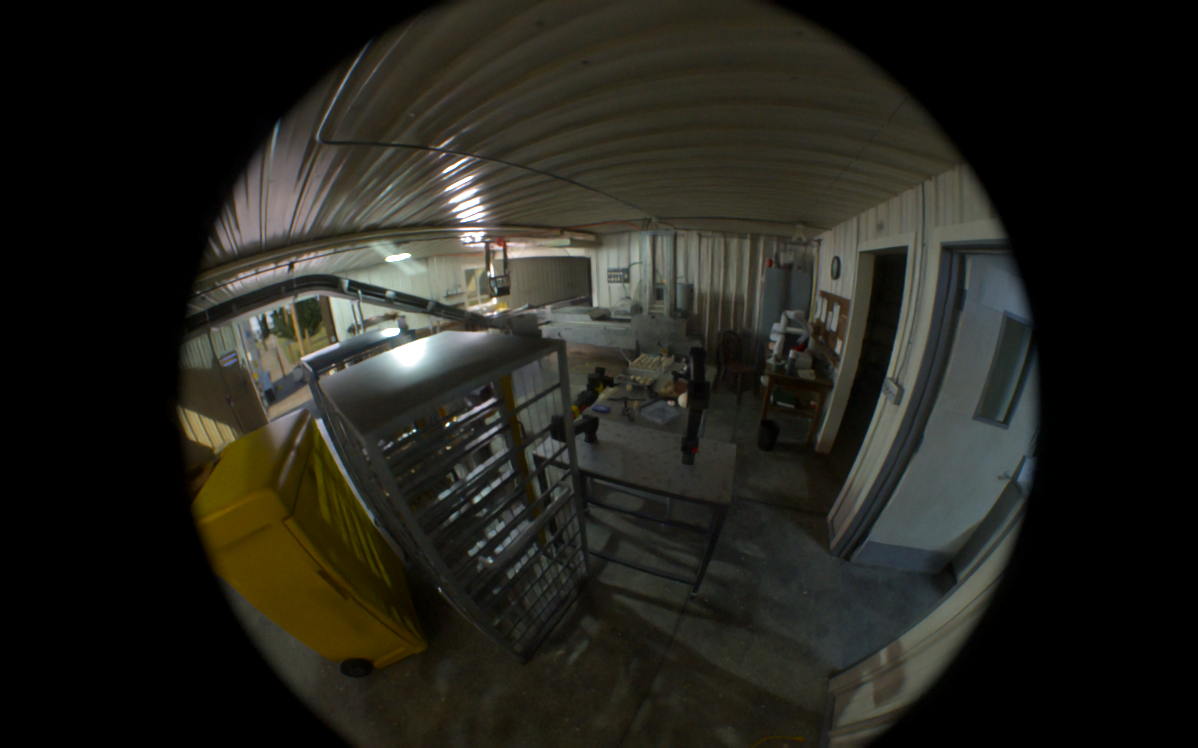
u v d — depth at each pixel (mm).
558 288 9413
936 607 417
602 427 1633
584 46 412
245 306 1490
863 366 3643
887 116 382
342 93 292
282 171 446
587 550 1369
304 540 598
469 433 1455
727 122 823
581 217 3364
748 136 915
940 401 858
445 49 311
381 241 2396
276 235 941
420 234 2499
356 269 3743
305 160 484
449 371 694
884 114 381
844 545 1462
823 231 2756
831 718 576
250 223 603
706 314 5073
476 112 666
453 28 248
